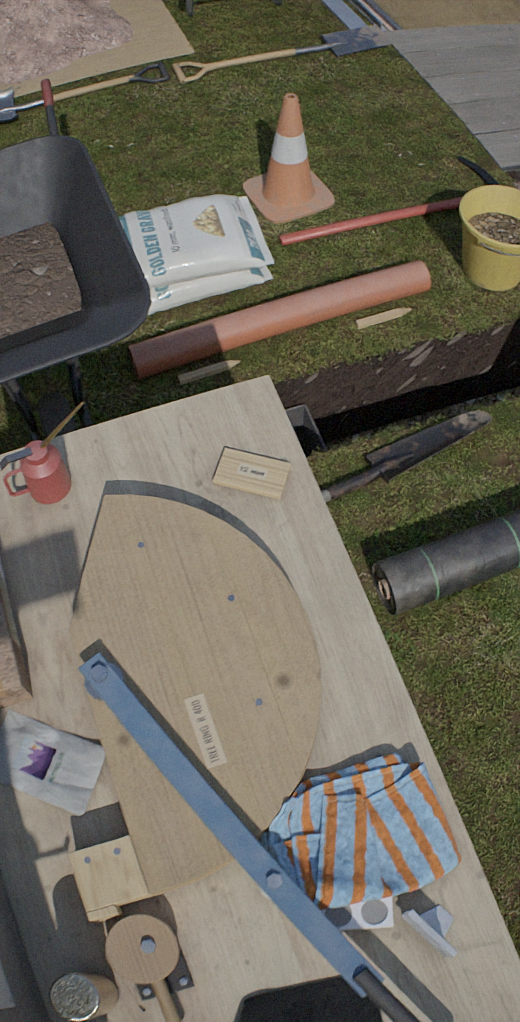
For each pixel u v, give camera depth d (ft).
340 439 10.193
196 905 3.913
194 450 5.036
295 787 4.040
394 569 7.299
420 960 3.799
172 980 3.708
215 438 5.074
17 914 3.856
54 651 4.476
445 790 4.178
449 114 10.942
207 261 8.631
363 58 11.593
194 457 5.014
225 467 4.937
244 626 4.339
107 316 7.040
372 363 8.843
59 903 3.892
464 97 11.171
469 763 7.044
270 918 3.891
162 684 4.198
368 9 12.387
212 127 10.689
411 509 8.106
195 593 4.415
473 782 6.957
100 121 10.798
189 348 8.572
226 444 5.056
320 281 9.380
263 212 9.833
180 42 11.772
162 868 3.800
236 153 10.419
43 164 7.666
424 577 7.287
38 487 4.701
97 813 4.103
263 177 10.124
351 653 4.497
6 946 3.487
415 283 9.045
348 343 8.958
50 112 8.150
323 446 8.985
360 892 3.740
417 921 3.662
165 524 4.588
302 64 11.458
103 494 4.899
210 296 9.181
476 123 10.868
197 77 11.184
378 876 3.802
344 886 3.756
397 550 7.915
